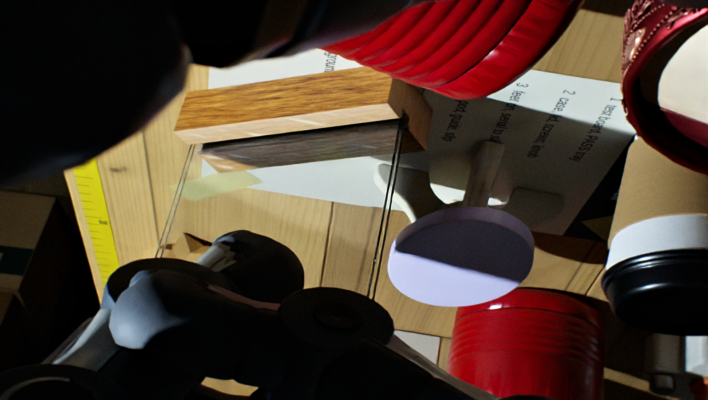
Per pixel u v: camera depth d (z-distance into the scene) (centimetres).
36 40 5.1
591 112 51.4
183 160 59.8
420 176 57.3
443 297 58.4
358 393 15.9
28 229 241.7
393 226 63.5
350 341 16.2
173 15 5.6
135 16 5.4
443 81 37.4
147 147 59.1
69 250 265.8
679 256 43.9
